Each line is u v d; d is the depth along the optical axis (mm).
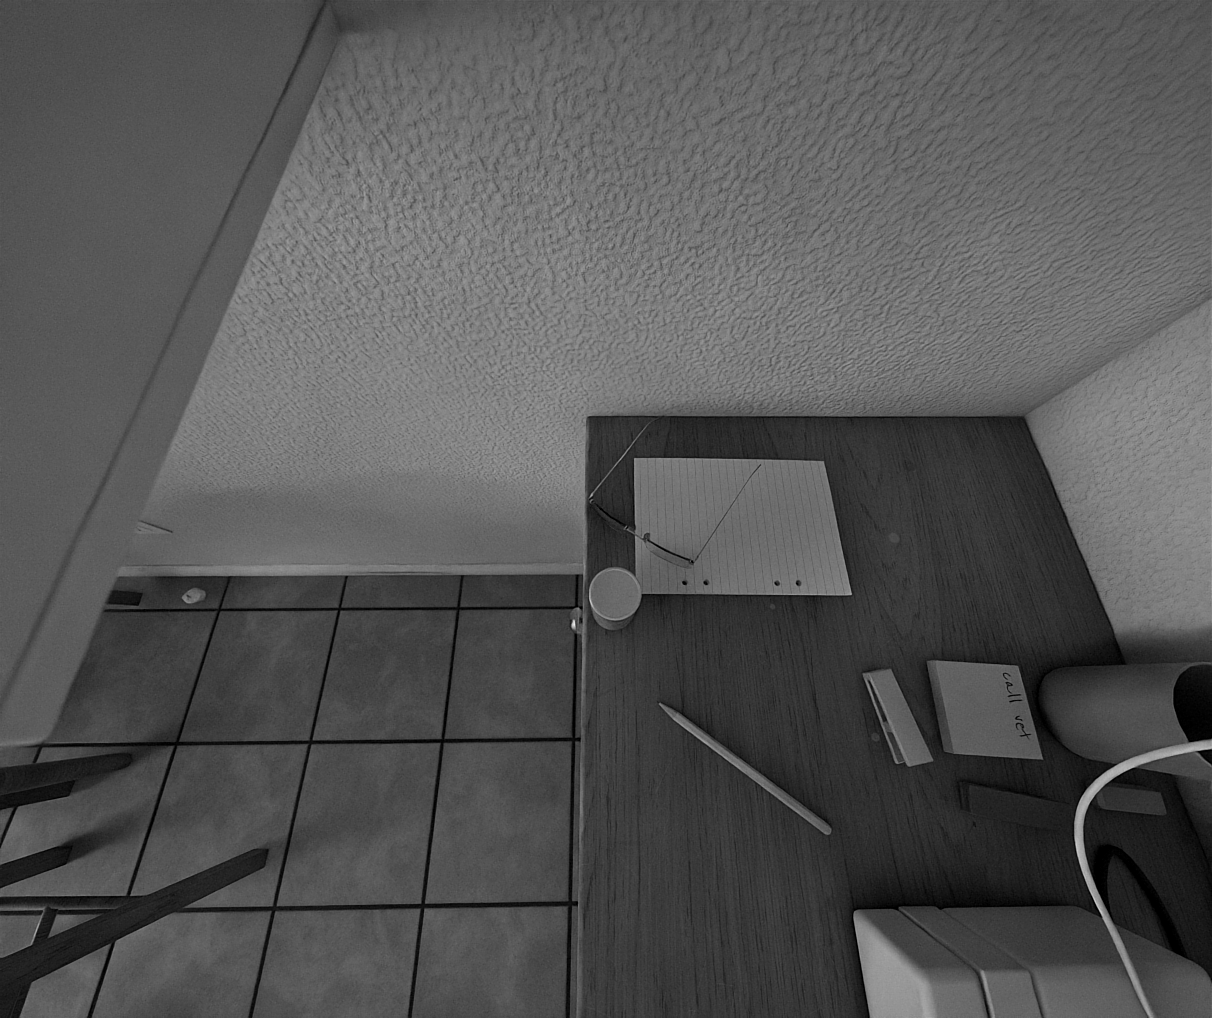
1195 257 313
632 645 402
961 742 366
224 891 927
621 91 222
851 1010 312
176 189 123
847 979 318
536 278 325
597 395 460
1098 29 202
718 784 362
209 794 991
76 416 99
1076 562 437
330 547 970
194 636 1116
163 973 878
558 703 1070
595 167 255
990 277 328
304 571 1132
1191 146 248
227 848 955
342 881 936
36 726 92
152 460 116
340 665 1095
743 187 266
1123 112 232
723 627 409
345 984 876
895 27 201
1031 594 425
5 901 754
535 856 957
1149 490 387
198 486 664
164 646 1106
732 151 248
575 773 1016
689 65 213
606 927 327
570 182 263
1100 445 425
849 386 449
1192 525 359
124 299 109
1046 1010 250
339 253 305
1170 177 263
